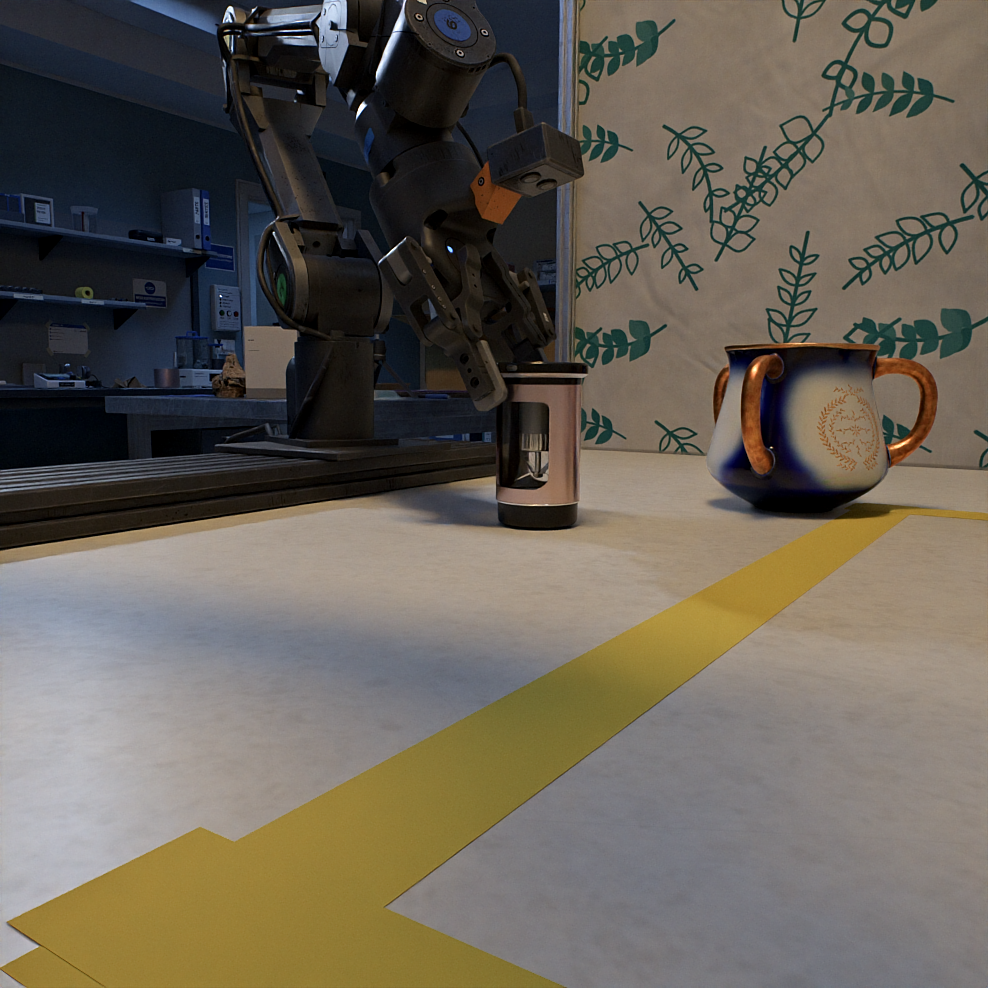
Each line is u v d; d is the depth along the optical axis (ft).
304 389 2.321
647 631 1.032
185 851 0.543
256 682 0.852
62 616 1.086
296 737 0.721
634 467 3.046
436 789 0.629
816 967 0.440
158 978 0.428
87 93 15.048
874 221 3.122
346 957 0.444
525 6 14.936
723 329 3.460
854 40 3.100
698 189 3.461
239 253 17.875
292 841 0.557
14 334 14.211
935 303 3.040
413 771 0.658
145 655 0.934
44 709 0.779
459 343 1.705
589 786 0.636
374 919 0.476
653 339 3.626
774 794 0.626
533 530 1.737
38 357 14.560
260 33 2.347
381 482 2.302
